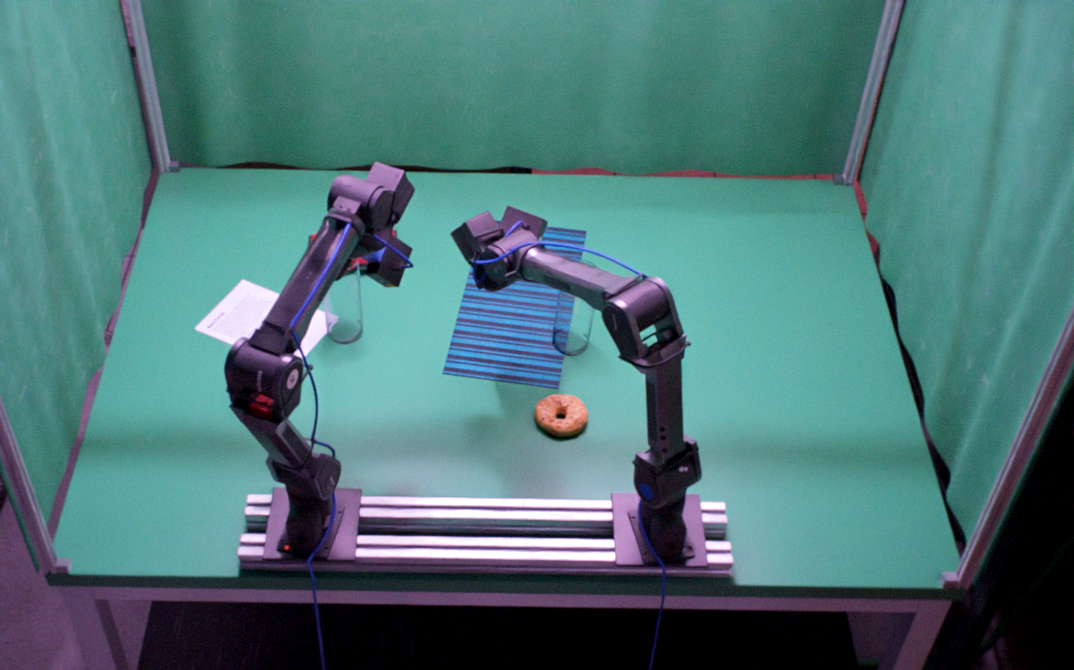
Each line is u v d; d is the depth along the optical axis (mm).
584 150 2766
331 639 2658
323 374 2373
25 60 1967
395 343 2430
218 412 2306
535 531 2129
